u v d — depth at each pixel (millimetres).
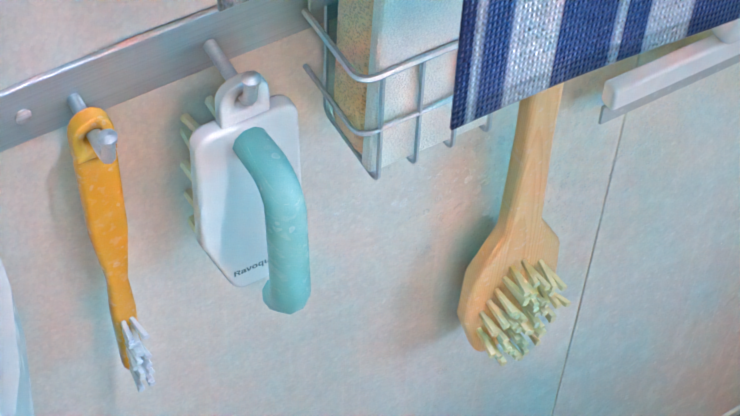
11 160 674
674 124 988
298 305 717
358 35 678
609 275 1102
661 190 1047
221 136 673
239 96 662
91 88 663
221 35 684
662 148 1003
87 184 670
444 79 709
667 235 1107
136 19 653
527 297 929
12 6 607
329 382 989
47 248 733
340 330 947
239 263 753
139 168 728
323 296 906
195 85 706
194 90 708
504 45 539
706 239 1151
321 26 693
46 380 814
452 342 1042
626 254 1091
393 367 1022
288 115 688
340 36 698
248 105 660
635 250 1095
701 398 1418
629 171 1001
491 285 939
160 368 867
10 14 610
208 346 878
